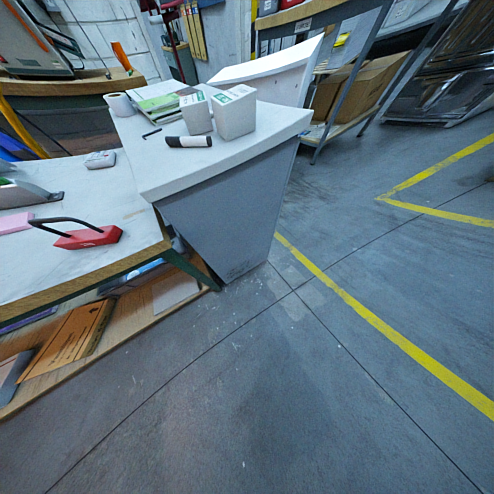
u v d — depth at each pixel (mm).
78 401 827
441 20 1398
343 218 1213
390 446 618
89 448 738
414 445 620
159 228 331
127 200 422
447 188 1211
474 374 696
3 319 291
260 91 1214
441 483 594
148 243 306
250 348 794
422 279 884
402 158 1491
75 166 587
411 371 699
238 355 786
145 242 310
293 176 1690
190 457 658
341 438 627
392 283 886
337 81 1623
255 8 1855
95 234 309
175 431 696
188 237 393
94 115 1719
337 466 606
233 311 918
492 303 811
